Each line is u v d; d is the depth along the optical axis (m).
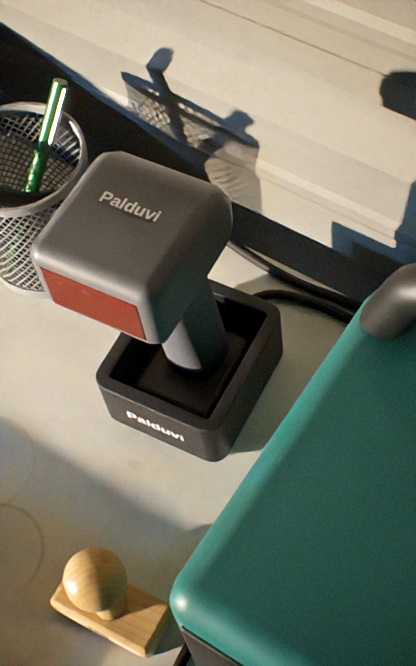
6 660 0.593
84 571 0.534
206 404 0.625
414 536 0.432
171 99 0.674
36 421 0.663
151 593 0.604
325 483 0.447
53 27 0.688
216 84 0.644
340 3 0.520
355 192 0.638
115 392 0.612
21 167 0.712
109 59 0.679
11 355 0.688
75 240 0.474
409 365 0.470
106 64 0.686
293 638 0.417
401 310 0.447
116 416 0.644
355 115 0.610
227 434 0.615
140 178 0.491
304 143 0.629
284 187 0.676
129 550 0.617
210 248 0.495
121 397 0.612
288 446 0.457
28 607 0.606
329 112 0.616
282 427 0.465
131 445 0.650
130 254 0.468
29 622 0.602
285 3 0.540
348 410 0.462
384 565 0.427
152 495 0.633
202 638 0.435
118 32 0.668
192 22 0.600
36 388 0.675
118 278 0.463
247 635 0.420
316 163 0.638
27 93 0.779
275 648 0.417
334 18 0.528
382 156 0.606
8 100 0.845
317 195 0.661
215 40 0.634
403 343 0.475
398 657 0.410
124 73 0.682
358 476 0.447
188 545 0.616
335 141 0.616
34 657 0.592
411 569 0.426
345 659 0.411
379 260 0.682
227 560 0.434
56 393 0.672
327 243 0.702
